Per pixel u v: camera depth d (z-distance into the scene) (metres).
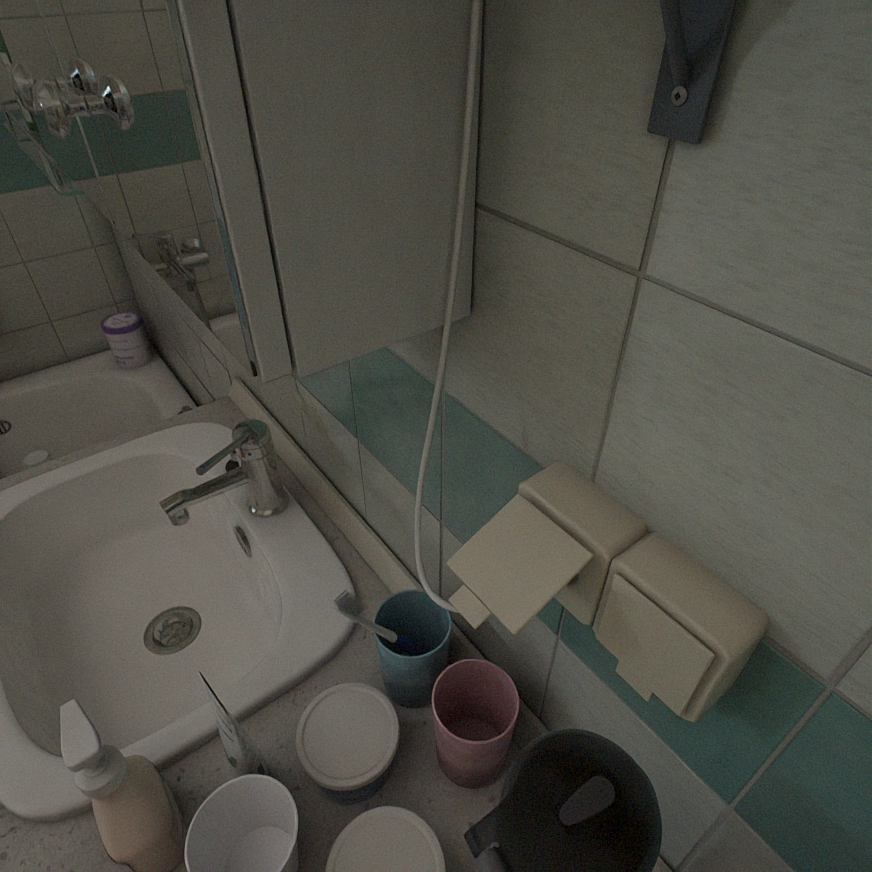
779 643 0.296
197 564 0.875
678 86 0.224
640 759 0.441
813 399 0.236
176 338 1.301
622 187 0.268
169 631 0.805
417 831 0.460
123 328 1.435
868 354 0.214
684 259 0.258
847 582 0.254
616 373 0.315
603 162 0.271
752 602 0.299
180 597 0.835
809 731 0.302
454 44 0.289
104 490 0.855
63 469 0.831
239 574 0.843
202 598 0.833
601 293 0.301
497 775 0.536
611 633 0.342
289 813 0.470
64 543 0.841
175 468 0.874
